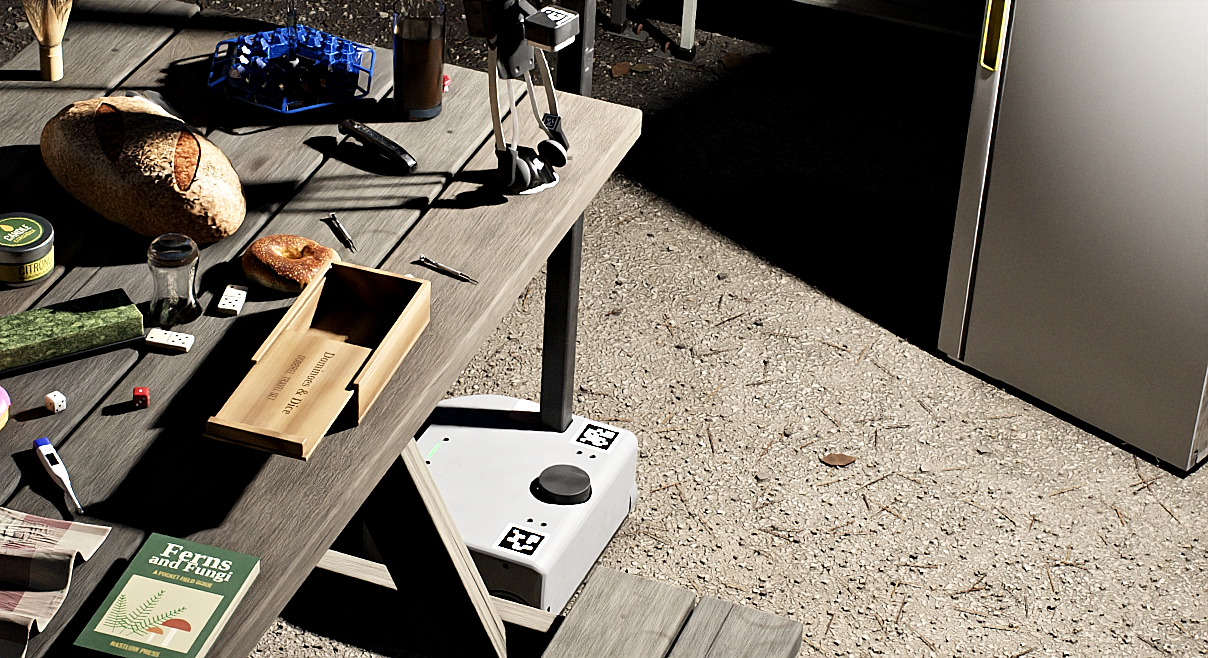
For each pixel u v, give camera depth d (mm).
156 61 3571
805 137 5016
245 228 3254
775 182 4882
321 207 3300
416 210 3305
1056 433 4302
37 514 2796
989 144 4220
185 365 3021
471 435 3950
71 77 3527
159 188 3182
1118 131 4051
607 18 5356
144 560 2717
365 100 3514
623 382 4360
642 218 4763
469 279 3183
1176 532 4111
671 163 4918
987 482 4190
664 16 5373
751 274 4634
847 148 4991
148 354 3035
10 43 5163
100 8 3682
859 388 4377
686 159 4932
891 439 4269
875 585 3976
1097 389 4262
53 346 2995
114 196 3209
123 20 3657
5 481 2838
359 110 3492
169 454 2888
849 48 5302
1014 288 4294
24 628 2617
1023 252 4255
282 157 3390
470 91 3545
